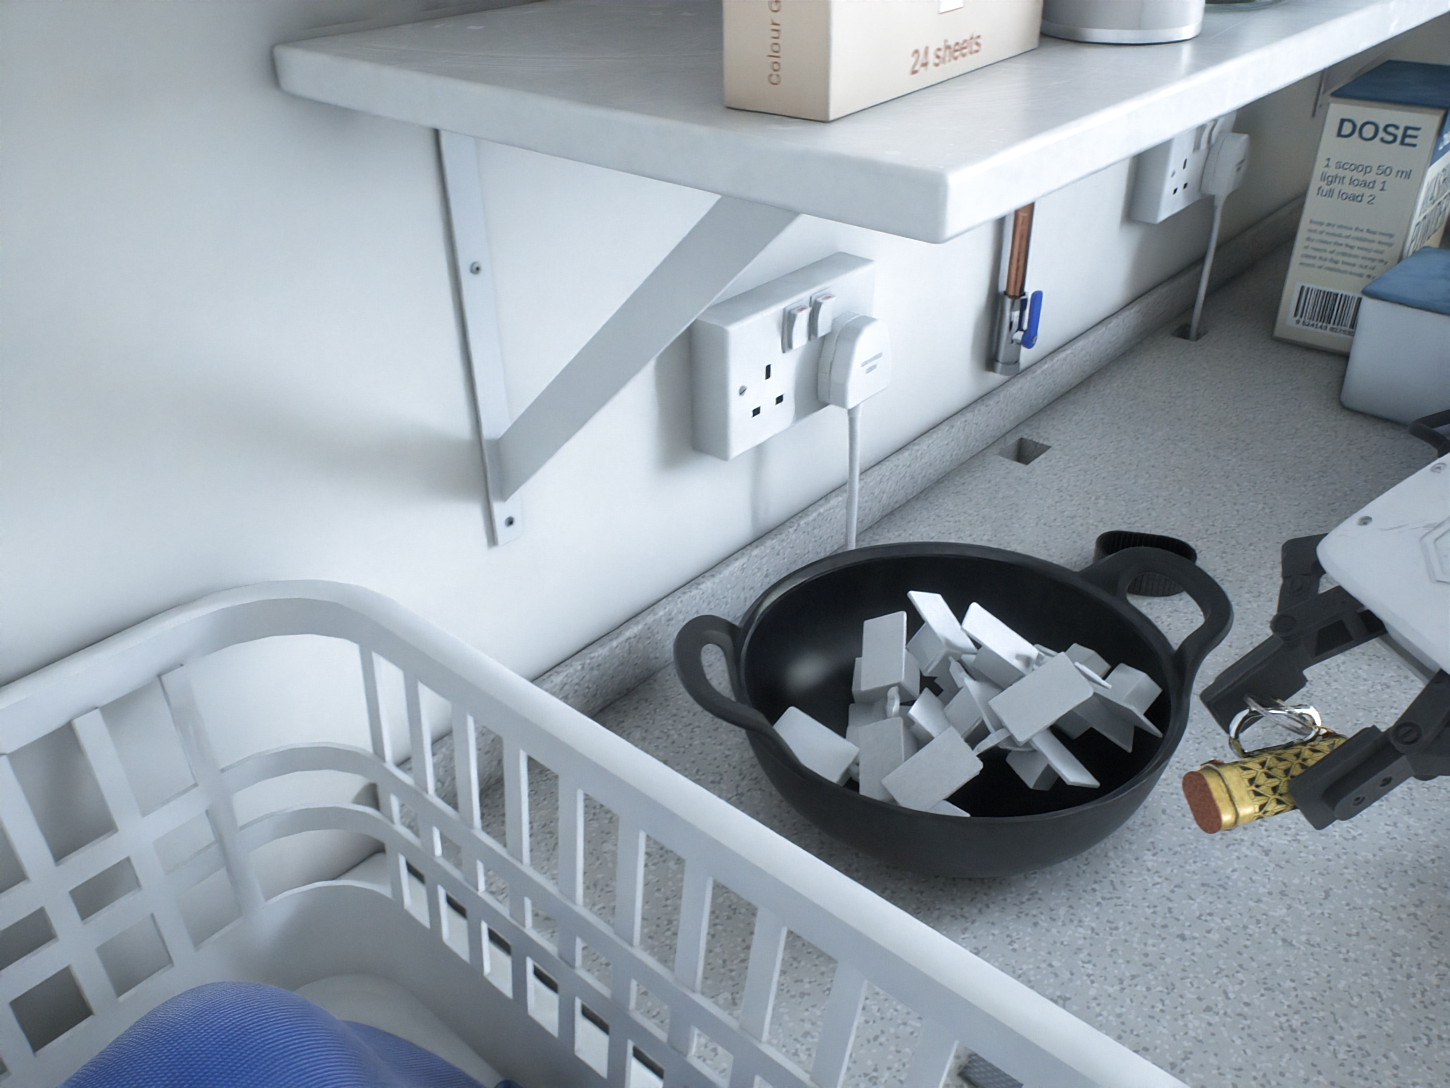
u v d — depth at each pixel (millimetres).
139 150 430
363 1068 372
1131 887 611
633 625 735
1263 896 605
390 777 511
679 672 600
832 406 839
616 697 742
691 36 449
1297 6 484
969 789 666
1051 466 992
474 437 598
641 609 752
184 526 495
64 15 397
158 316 456
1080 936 586
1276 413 1069
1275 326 1203
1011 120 326
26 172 405
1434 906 598
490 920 489
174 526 491
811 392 758
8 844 484
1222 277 1331
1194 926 590
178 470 484
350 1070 363
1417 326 999
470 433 595
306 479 531
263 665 549
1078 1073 308
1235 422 1055
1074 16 422
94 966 486
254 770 519
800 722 645
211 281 467
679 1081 432
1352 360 1051
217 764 508
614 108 348
